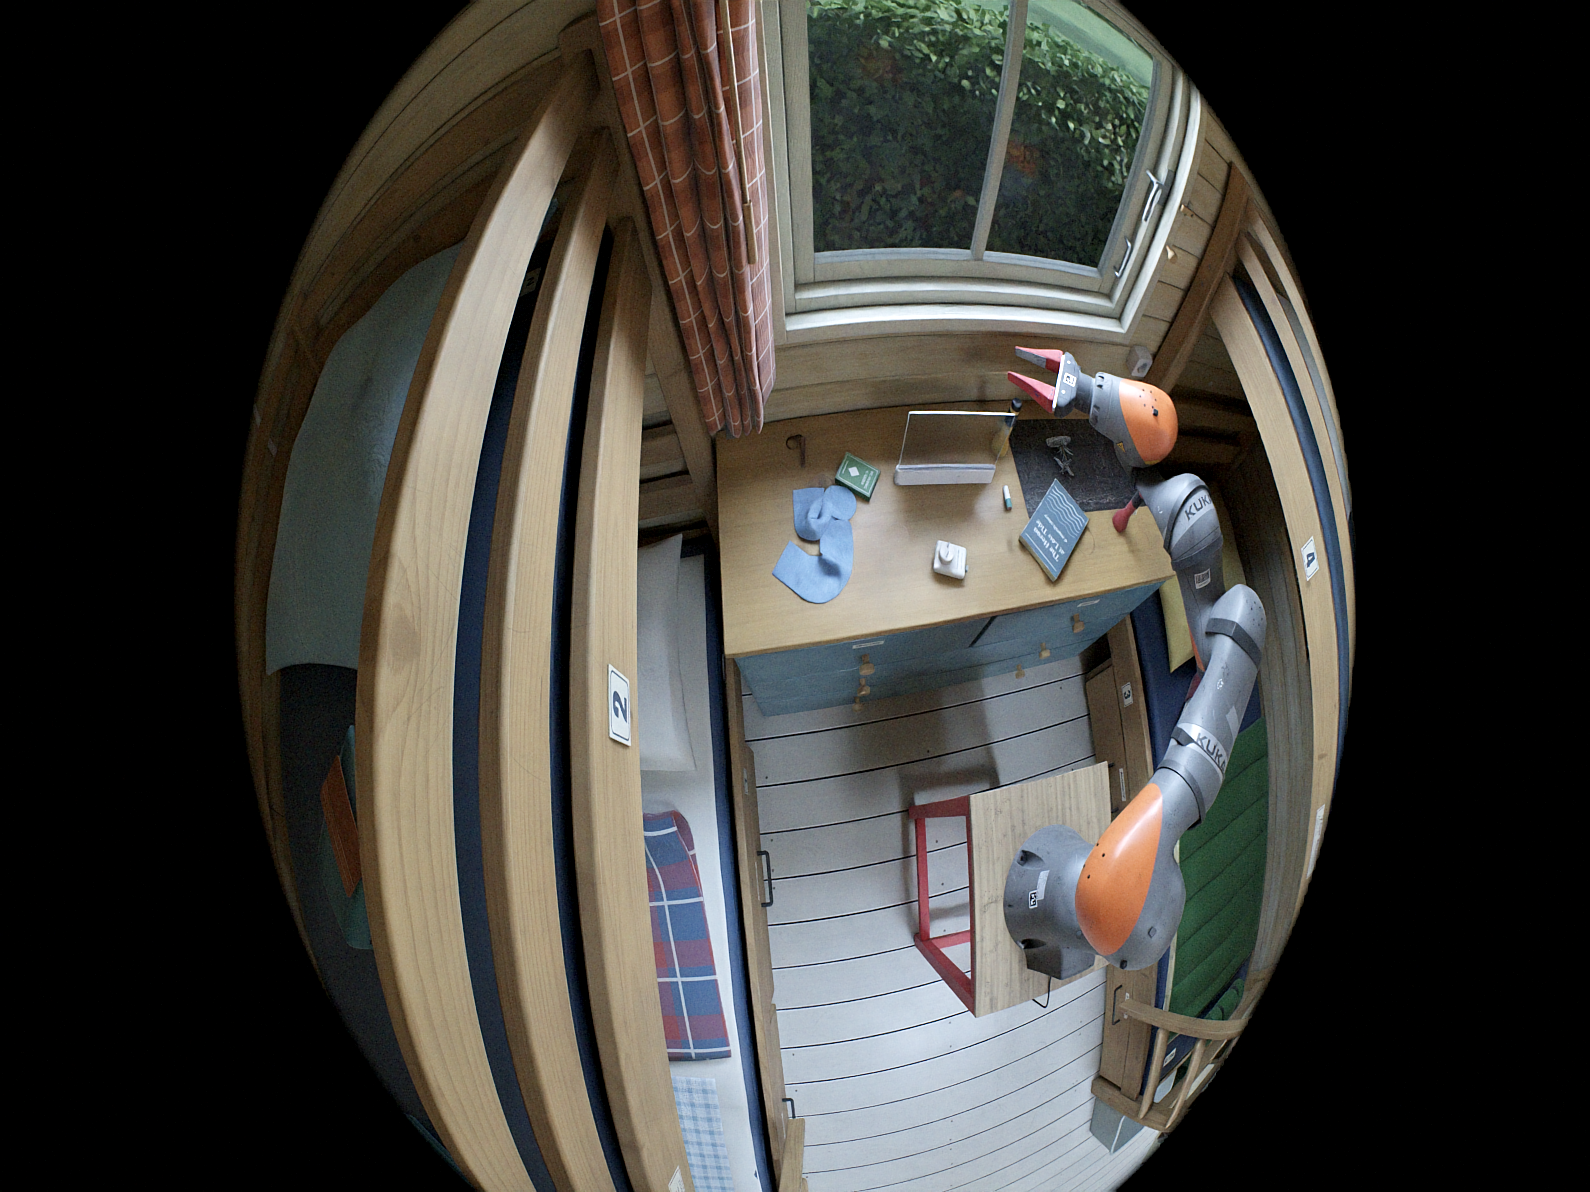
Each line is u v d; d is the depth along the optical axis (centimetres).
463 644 44.6
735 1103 106.3
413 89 27.8
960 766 171.9
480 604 45.6
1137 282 84.9
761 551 115.3
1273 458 62.1
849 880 163.1
